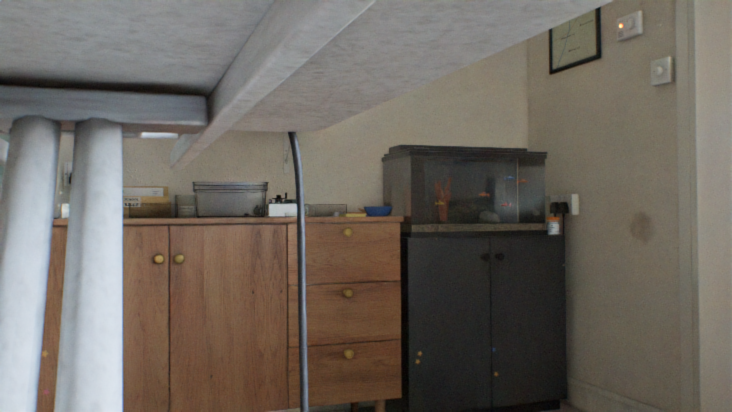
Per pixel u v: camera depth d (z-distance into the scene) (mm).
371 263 2445
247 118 463
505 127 3136
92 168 307
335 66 304
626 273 2553
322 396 2376
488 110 3108
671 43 2340
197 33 248
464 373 2626
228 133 2714
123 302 2164
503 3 216
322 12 163
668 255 2355
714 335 2231
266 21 219
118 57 284
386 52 279
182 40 257
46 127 320
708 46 2243
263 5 216
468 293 2638
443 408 2594
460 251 2629
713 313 2231
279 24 200
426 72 319
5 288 254
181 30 244
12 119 321
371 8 220
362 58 289
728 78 2269
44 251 276
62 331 255
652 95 2425
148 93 340
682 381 2277
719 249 2244
